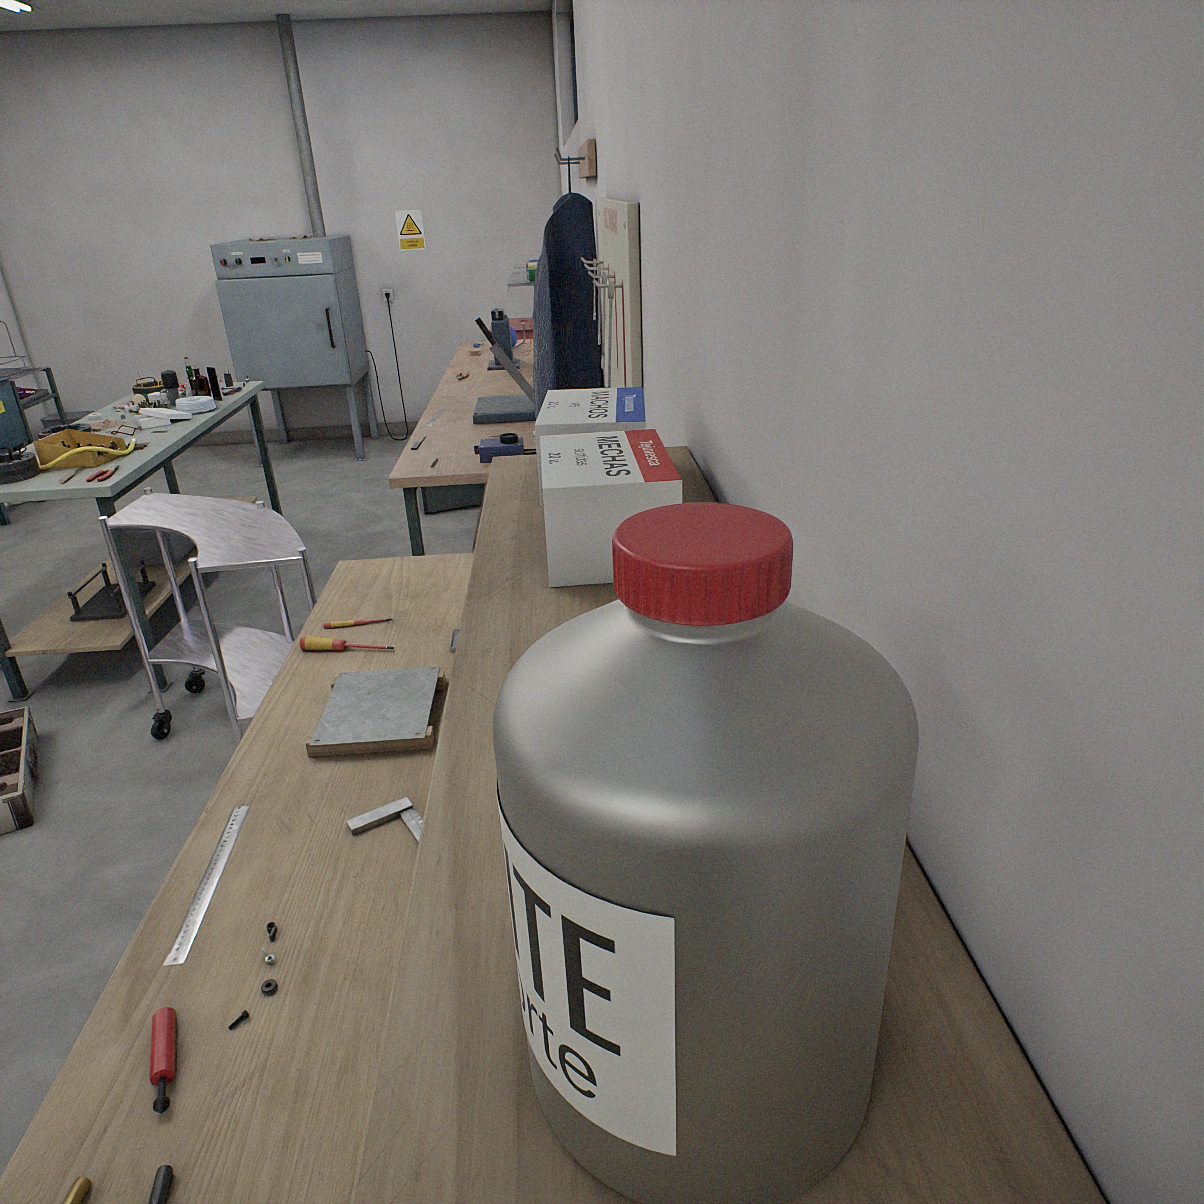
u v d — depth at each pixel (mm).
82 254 6423
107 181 6232
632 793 174
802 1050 200
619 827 174
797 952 185
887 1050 264
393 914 1184
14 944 2337
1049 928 247
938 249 290
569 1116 229
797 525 487
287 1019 1039
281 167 6262
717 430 715
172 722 3308
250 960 1123
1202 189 172
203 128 6129
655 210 1027
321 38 5946
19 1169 890
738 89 564
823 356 421
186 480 6203
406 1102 255
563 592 571
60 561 4873
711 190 676
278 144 6199
